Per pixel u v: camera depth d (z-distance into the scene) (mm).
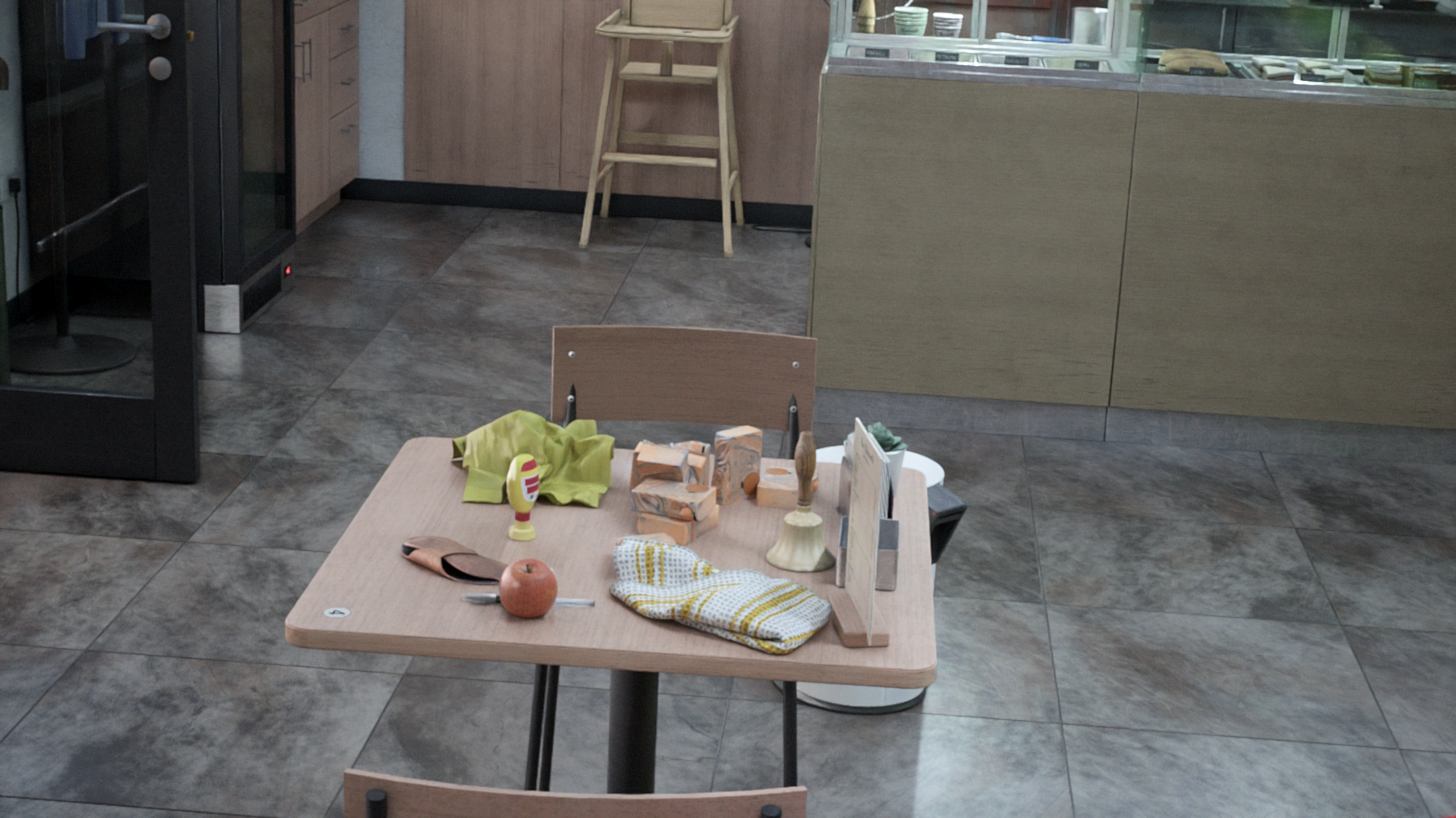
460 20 8083
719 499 2895
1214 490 5479
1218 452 5779
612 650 2430
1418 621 4705
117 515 4961
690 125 8120
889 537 2727
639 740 2810
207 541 4832
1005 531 5125
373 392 5949
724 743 3986
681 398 3535
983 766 3944
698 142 8040
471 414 5801
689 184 8179
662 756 3924
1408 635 4627
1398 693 4336
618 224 8089
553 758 3897
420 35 8109
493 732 3986
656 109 8114
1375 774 3985
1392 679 4401
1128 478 5539
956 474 5508
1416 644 4582
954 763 3950
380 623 2469
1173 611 4696
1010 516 5227
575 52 8081
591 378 3511
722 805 1974
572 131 8161
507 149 8198
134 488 5137
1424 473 5687
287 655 4269
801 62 8025
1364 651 4533
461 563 2608
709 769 3883
